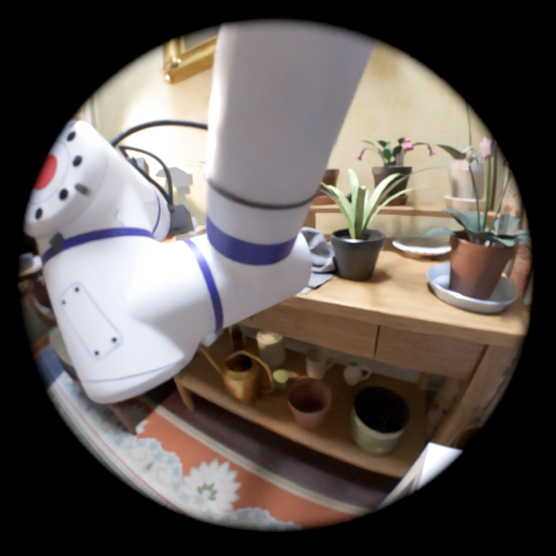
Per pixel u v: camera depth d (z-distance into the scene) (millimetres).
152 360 158
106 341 145
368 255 385
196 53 670
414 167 572
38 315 971
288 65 88
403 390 761
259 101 101
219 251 187
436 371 351
